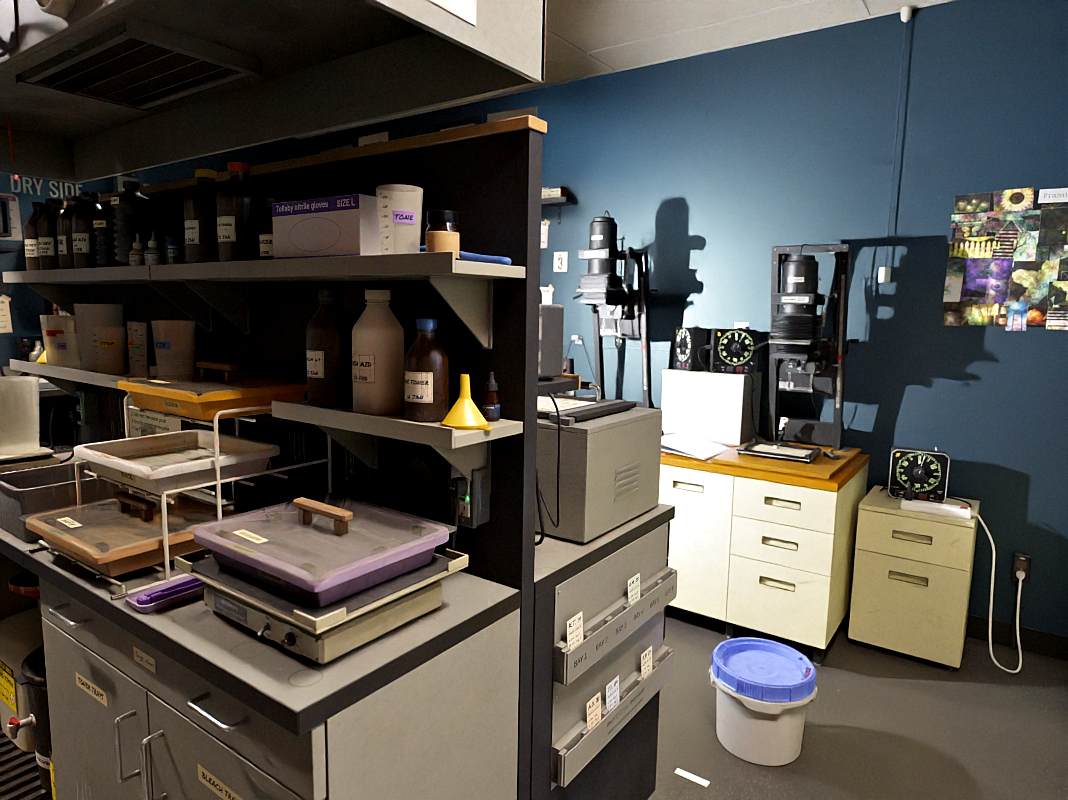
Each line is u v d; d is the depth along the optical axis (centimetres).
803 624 258.5
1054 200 257.9
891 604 267.2
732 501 270.5
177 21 121.4
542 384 119.2
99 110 179.0
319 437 149.2
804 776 199.6
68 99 169.7
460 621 107.0
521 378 115.2
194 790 104.8
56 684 135.4
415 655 98.7
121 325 199.2
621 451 151.2
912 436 293.6
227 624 104.7
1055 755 211.2
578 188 378.7
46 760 176.7
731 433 310.4
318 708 85.0
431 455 129.5
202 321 168.7
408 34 125.3
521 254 112.8
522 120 109.4
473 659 110.0
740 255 329.6
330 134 495.5
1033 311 264.7
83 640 125.1
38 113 182.9
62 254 187.1
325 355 125.0
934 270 283.2
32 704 175.4
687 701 236.9
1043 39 255.7
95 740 126.2
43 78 146.8
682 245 346.4
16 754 193.1
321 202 121.8
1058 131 255.7
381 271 106.8
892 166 288.6
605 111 364.6
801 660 215.0
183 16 119.2
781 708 198.2
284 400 139.8
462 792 110.7
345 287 139.5
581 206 378.7
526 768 126.0
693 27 301.4
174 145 177.9
